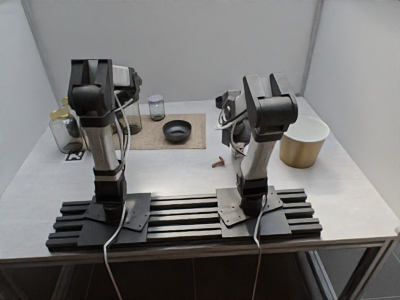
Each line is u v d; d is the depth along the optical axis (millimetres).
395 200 891
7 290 952
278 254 1712
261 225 825
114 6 1265
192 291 1552
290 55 1435
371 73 972
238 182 823
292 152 1049
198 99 1561
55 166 1153
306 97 1519
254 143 683
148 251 829
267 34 1367
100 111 665
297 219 845
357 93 1060
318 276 1363
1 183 1036
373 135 981
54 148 1254
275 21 1333
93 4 1256
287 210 874
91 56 1394
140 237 807
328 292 1301
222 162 1133
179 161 1148
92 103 656
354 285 1050
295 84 1532
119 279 1622
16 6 1184
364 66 1008
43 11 1263
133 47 1377
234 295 1526
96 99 651
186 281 1598
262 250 868
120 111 1025
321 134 1091
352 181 1021
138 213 865
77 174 1108
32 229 901
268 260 1683
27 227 908
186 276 1622
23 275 1660
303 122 1135
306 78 1492
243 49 1406
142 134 1310
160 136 1291
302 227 822
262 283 1573
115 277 1632
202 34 1355
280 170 1083
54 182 1075
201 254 866
